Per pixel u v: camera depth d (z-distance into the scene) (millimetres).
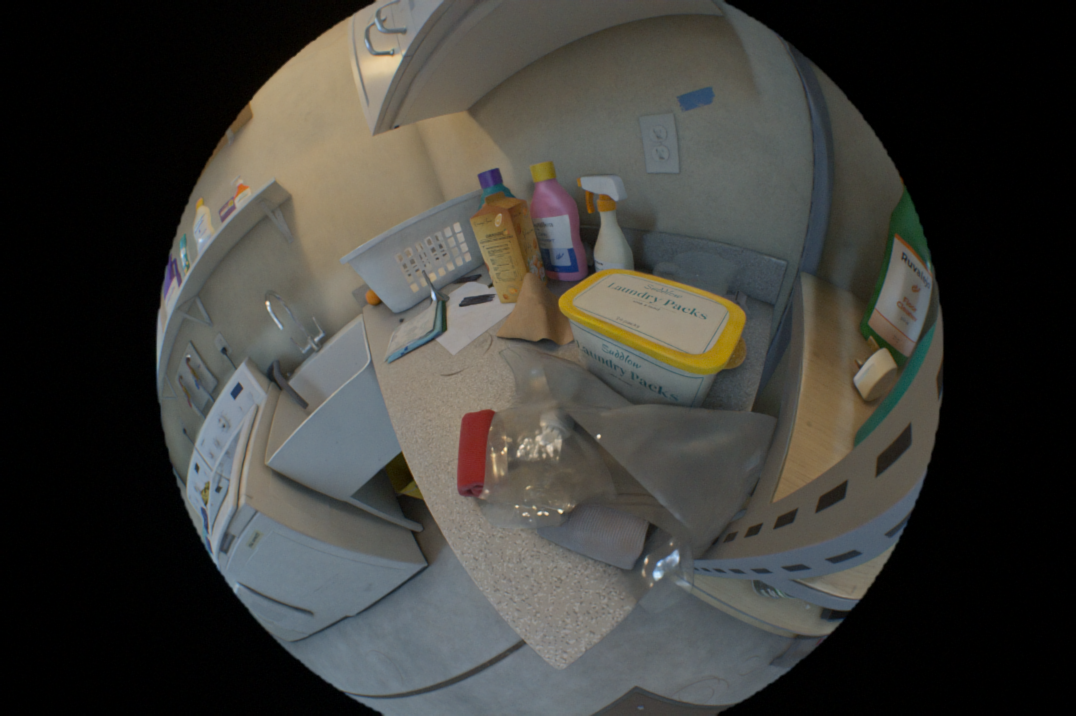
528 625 130
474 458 213
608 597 139
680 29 101
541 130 441
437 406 349
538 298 392
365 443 612
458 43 158
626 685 304
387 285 602
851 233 148
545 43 216
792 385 162
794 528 55
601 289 255
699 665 280
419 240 596
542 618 134
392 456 706
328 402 487
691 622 453
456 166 754
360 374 538
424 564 777
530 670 422
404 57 140
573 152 440
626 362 218
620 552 134
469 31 126
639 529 139
